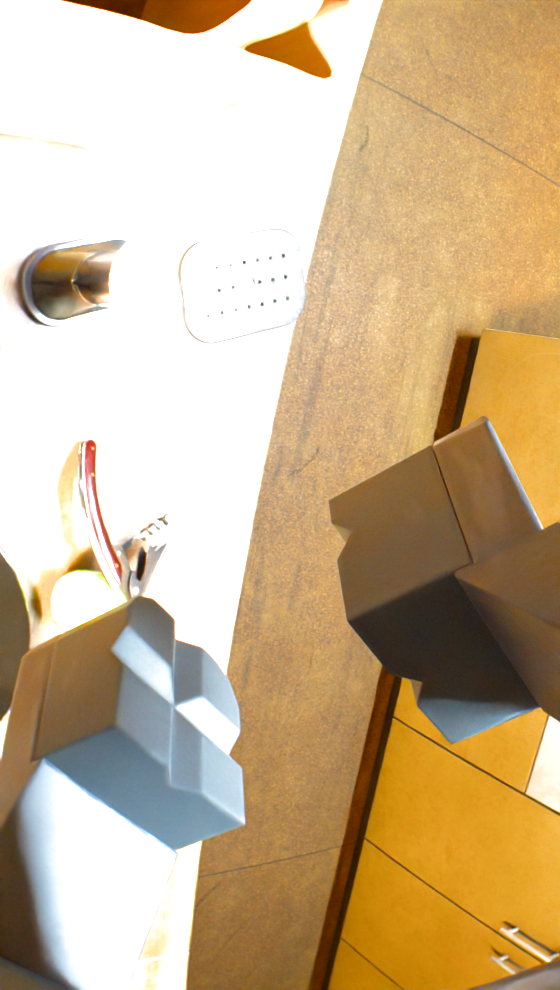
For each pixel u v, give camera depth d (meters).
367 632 0.054
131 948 0.058
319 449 1.831
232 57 0.286
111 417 0.538
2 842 0.050
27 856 0.052
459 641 0.056
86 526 0.510
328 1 0.315
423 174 1.869
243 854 1.903
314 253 1.707
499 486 0.057
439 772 1.904
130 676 0.061
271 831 1.957
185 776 0.062
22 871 0.051
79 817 0.057
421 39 1.767
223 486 0.616
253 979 2.017
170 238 0.357
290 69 0.296
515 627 0.050
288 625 1.870
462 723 0.062
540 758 1.704
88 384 0.520
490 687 0.060
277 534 1.796
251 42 0.267
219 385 0.595
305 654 1.924
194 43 0.270
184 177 0.535
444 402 2.079
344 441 1.877
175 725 0.066
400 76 1.752
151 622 0.069
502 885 1.723
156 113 0.382
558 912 1.604
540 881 1.652
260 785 1.902
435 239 1.941
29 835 0.053
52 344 0.495
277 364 0.628
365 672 2.081
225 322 0.341
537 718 1.725
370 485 0.064
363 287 1.821
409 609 0.054
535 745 1.719
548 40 2.069
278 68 0.296
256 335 0.608
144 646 0.066
